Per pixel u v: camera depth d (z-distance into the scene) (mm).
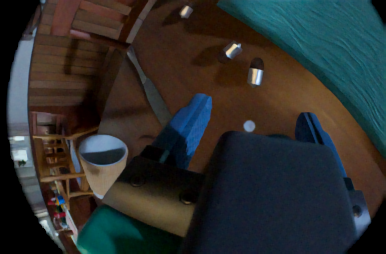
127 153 302
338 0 124
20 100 1051
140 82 296
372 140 119
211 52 220
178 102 250
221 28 211
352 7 115
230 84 208
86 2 396
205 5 223
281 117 178
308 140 79
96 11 443
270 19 163
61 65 1302
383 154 107
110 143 336
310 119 89
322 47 143
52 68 1230
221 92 215
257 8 163
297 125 101
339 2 124
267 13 162
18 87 967
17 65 851
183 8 223
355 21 117
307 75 161
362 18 111
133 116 309
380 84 108
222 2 187
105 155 339
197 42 231
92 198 2326
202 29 227
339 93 137
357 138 131
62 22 376
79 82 1612
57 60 1230
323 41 141
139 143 302
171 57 256
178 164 66
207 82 225
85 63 1528
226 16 207
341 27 128
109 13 480
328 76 143
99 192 279
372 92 114
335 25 131
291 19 155
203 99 103
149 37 284
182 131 76
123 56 1595
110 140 334
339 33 130
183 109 91
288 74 172
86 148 296
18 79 929
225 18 208
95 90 1861
